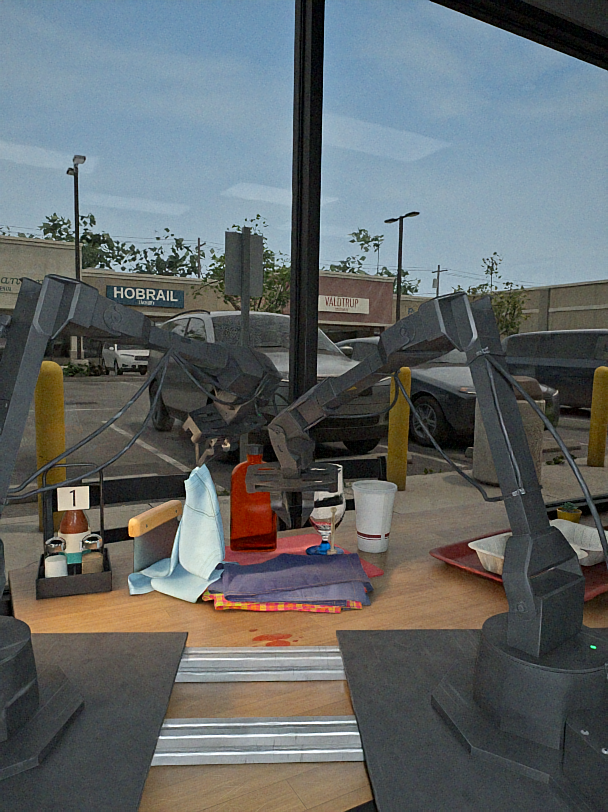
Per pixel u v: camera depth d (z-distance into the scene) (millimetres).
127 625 861
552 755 529
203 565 963
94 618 882
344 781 555
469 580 1060
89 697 619
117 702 611
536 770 510
